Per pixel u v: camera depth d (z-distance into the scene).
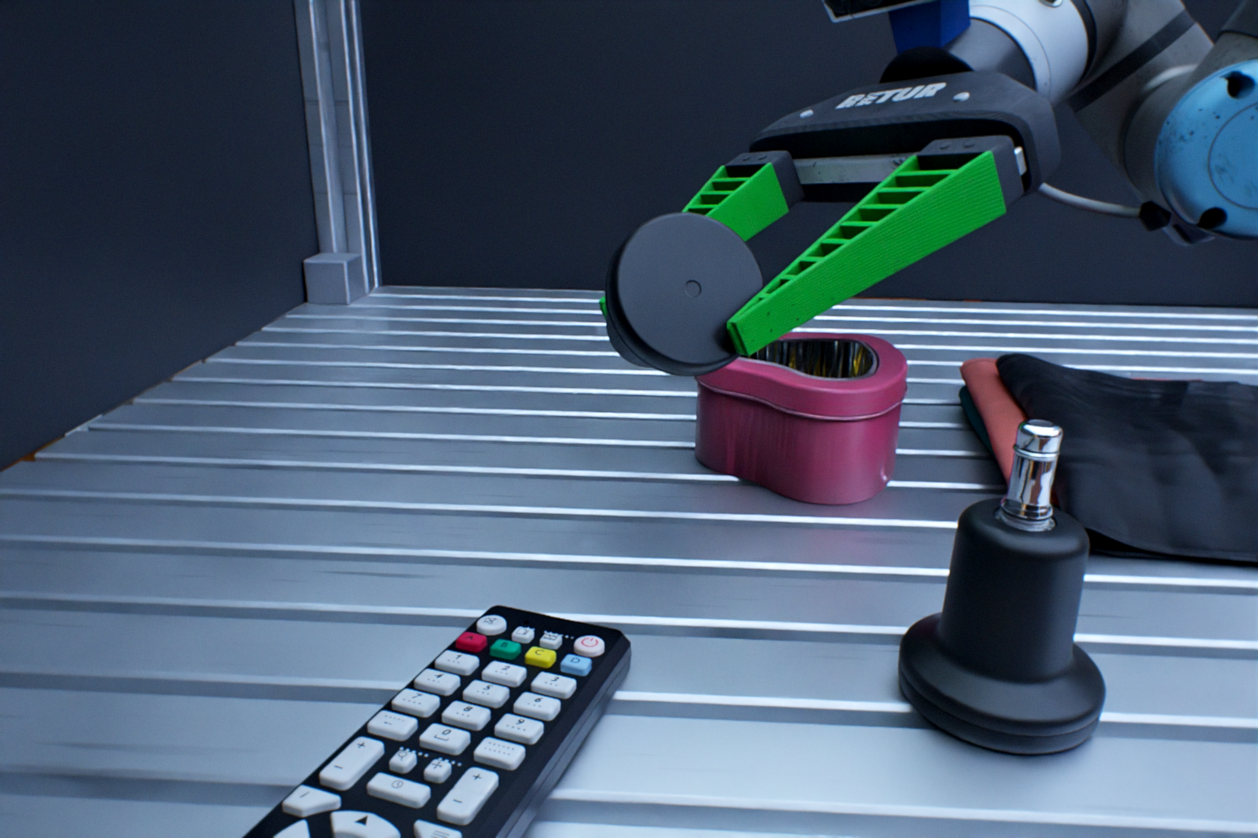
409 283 0.824
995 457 0.438
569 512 0.391
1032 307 0.780
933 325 0.714
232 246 0.630
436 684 0.245
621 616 0.312
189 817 0.223
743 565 0.349
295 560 0.345
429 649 0.292
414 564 0.344
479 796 0.204
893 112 0.368
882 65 0.743
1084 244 0.783
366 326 0.684
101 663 0.282
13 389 0.428
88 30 0.473
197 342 0.589
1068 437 0.392
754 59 0.747
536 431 0.479
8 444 0.425
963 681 0.254
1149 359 0.630
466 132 0.778
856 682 0.279
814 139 0.401
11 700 0.265
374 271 0.807
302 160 0.740
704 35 0.743
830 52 0.742
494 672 0.252
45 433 0.450
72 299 0.467
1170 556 0.355
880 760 0.246
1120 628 0.309
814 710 0.270
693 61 0.750
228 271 0.626
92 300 0.483
